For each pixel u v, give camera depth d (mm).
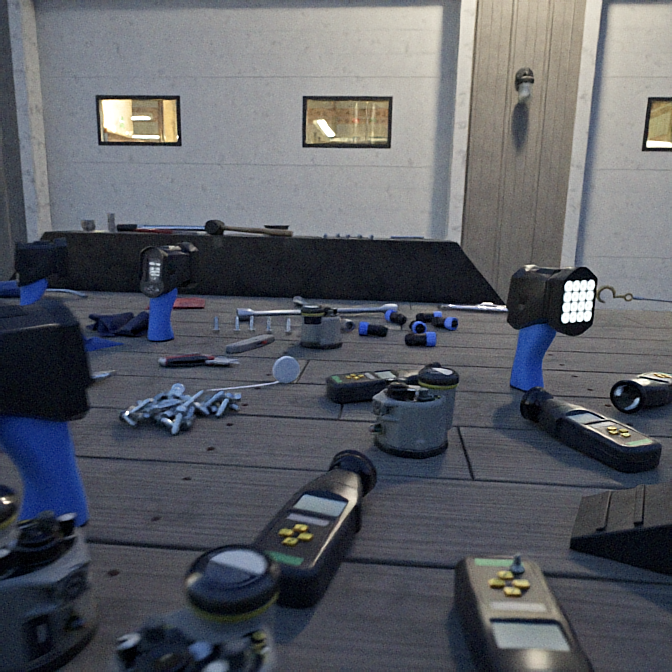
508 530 592
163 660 291
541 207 4077
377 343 1451
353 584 500
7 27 4173
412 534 580
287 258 2229
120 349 1329
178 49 4237
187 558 533
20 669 384
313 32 4129
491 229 4138
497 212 4105
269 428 861
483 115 3992
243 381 1108
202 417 902
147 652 297
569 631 393
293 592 462
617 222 4191
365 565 528
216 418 898
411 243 2174
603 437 756
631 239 4206
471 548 558
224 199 4423
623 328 1721
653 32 3928
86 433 827
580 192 4007
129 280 2306
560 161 4005
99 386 1048
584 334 1618
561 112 3942
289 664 410
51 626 394
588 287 980
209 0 4151
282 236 2311
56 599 387
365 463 631
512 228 4123
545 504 647
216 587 332
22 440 520
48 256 1518
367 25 4086
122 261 2293
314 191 4348
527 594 434
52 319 517
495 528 595
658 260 4217
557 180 4029
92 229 2354
